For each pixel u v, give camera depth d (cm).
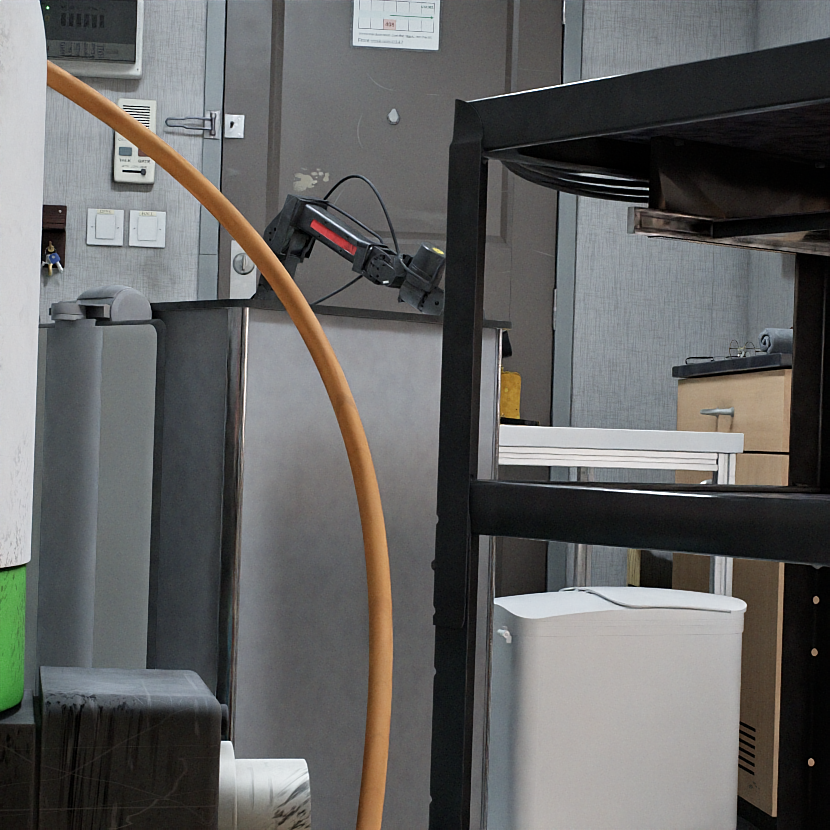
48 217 485.6
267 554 244.5
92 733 43.5
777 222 214.6
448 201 207.8
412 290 382.9
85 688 44.8
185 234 496.4
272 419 244.7
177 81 496.5
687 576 432.3
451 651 205.3
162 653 251.6
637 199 223.9
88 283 493.5
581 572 467.8
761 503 173.0
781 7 493.0
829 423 241.4
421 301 383.6
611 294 509.0
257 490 243.4
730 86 177.7
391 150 502.8
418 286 382.1
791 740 239.7
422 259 381.4
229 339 242.4
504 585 505.4
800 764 240.7
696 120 181.4
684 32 511.7
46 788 43.3
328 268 500.7
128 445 240.6
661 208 219.3
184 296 496.3
